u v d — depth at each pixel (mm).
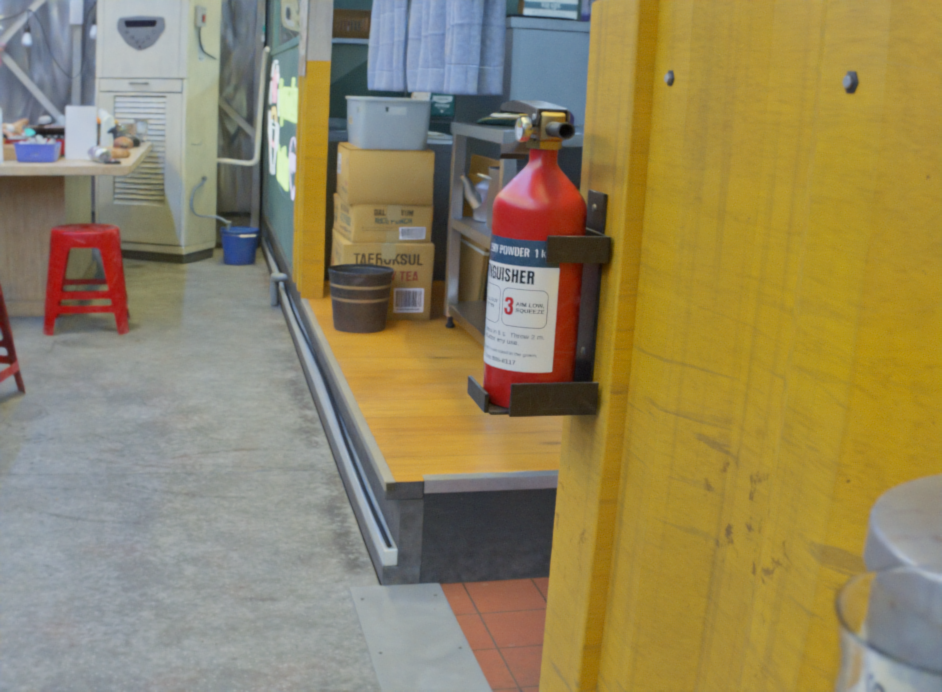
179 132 6037
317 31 3875
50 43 7671
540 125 968
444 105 6588
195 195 6226
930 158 595
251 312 4994
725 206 863
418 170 3724
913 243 610
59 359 4009
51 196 4618
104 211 6290
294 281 4433
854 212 646
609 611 1053
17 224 4614
